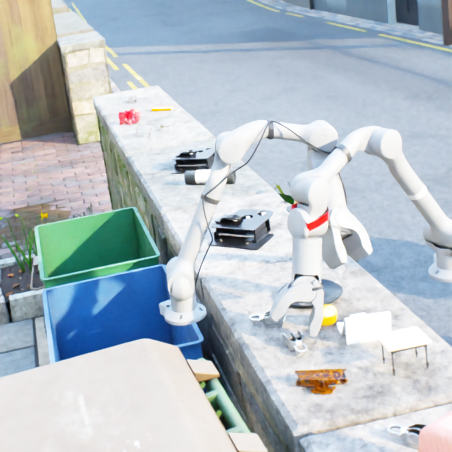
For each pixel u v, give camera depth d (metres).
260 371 1.860
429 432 1.371
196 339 2.270
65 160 7.645
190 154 3.414
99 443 1.521
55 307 2.696
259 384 1.862
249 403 2.108
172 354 1.833
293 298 1.887
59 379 1.761
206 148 3.468
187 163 3.458
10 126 8.595
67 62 7.968
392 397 1.692
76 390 1.708
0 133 8.592
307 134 2.032
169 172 3.408
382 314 1.885
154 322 2.766
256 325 2.055
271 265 2.383
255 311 2.127
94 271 2.791
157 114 4.490
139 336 2.766
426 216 2.097
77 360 1.825
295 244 1.903
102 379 1.731
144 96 5.021
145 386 1.678
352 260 2.340
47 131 8.674
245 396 2.143
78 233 3.318
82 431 1.566
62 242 3.314
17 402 1.703
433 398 1.672
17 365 4.069
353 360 1.842
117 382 1.710
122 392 1.671
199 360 1.841
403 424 1.602
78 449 1.515
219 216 2.825
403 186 2.046
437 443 1.359
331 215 1.984
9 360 4.130
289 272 2.321
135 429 1.543
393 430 1.588
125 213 3.336
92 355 1.835
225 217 2.598
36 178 7.208
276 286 2.248
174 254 2.969
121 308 2.736
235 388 2.254
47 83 8.582
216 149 2.053
